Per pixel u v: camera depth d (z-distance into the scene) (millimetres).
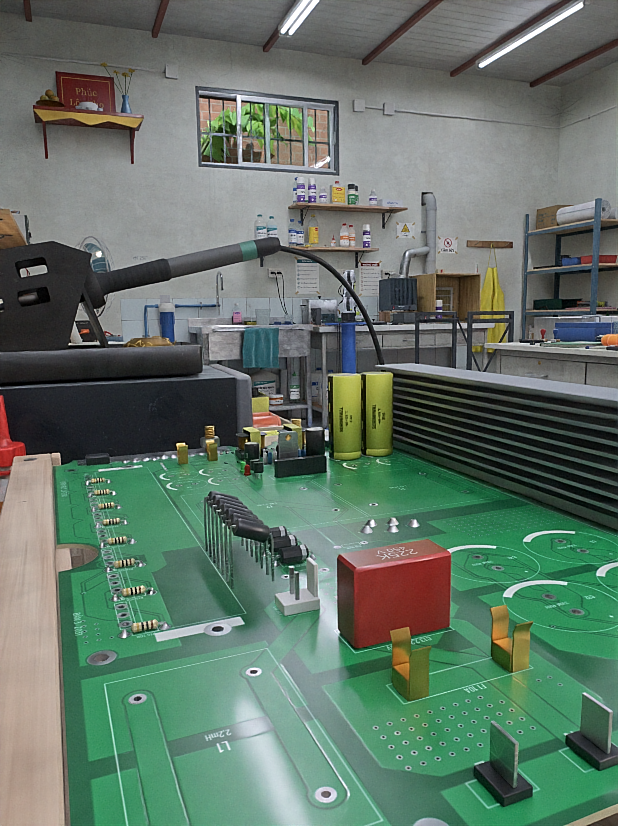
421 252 5693
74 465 343
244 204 5184
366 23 4691
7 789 103
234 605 174
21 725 120
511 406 274
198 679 139
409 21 4621
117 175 4817
